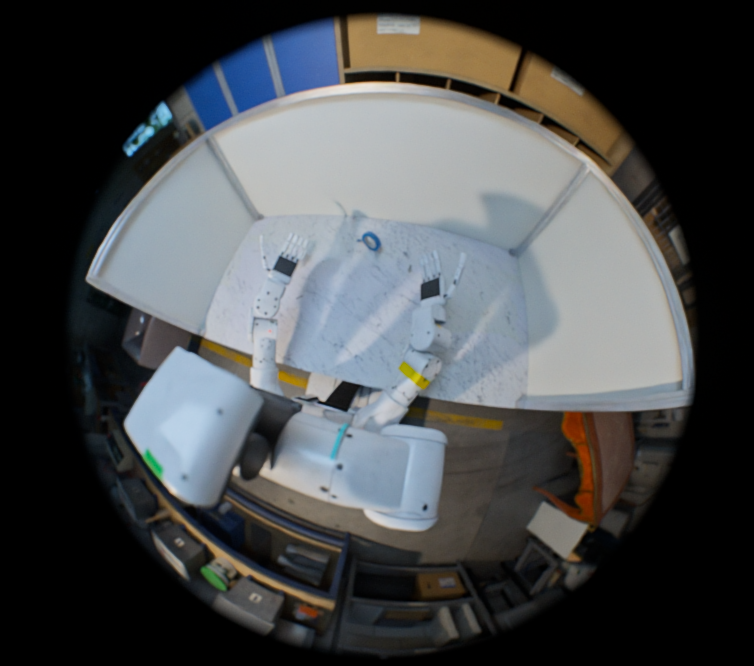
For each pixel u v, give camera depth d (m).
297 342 0.652
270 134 0.392
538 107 0.174
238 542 0.686
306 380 1.342
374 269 0.734
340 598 0.563
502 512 0.995
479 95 0.355
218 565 0.276
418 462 0.198
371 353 0.641
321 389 0.963
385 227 0.804
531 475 1.078
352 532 0.993
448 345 0.482
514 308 0.692
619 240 0.204
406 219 0.794
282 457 0.157
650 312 0.136
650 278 0.126
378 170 0.567
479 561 0.827
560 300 0.477
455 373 0.621
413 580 0.729
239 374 1.343
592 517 0.343
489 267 0.747
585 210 0.306
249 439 0.124
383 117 0.354
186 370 0.101
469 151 0.407
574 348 0.395
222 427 0.087
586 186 0.267
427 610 0.374
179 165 0.268
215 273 0.695
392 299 0.697
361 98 0.291
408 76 0.307
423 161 0.495
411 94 0.264
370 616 0.363
